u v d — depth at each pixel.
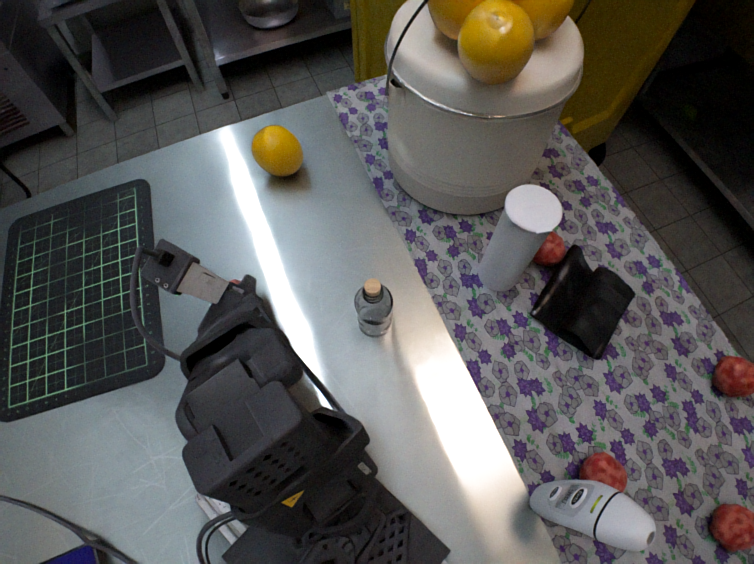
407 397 0.429
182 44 1.704
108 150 1.793
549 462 0.398
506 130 0.385
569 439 0.407
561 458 0.399
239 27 1.811
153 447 0.410
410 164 0.476
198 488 0.147
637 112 1.844
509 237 0.382
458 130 0.392
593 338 0.428
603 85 1.162
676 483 0.385
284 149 0.504
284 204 0.536
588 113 1.268
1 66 1.412
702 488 0.381
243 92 1.928
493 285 0.467
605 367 0.437
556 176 0.549
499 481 0.393
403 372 0.441
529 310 0.467
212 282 0.352
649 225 1.572
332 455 0.196
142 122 1.863
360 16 1.101
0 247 0.519
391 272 0.492
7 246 0.516
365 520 0.283
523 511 0.380
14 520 0.376
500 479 0.393
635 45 1.059
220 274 0.494
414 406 0.425
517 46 0.292
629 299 0.455
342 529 0.272
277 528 0.213
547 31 0.342
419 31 0.379
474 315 0.466
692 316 0.460
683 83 1.651
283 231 0.519
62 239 0.518
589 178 0.548
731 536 0.332
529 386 0.431
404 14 0.393
